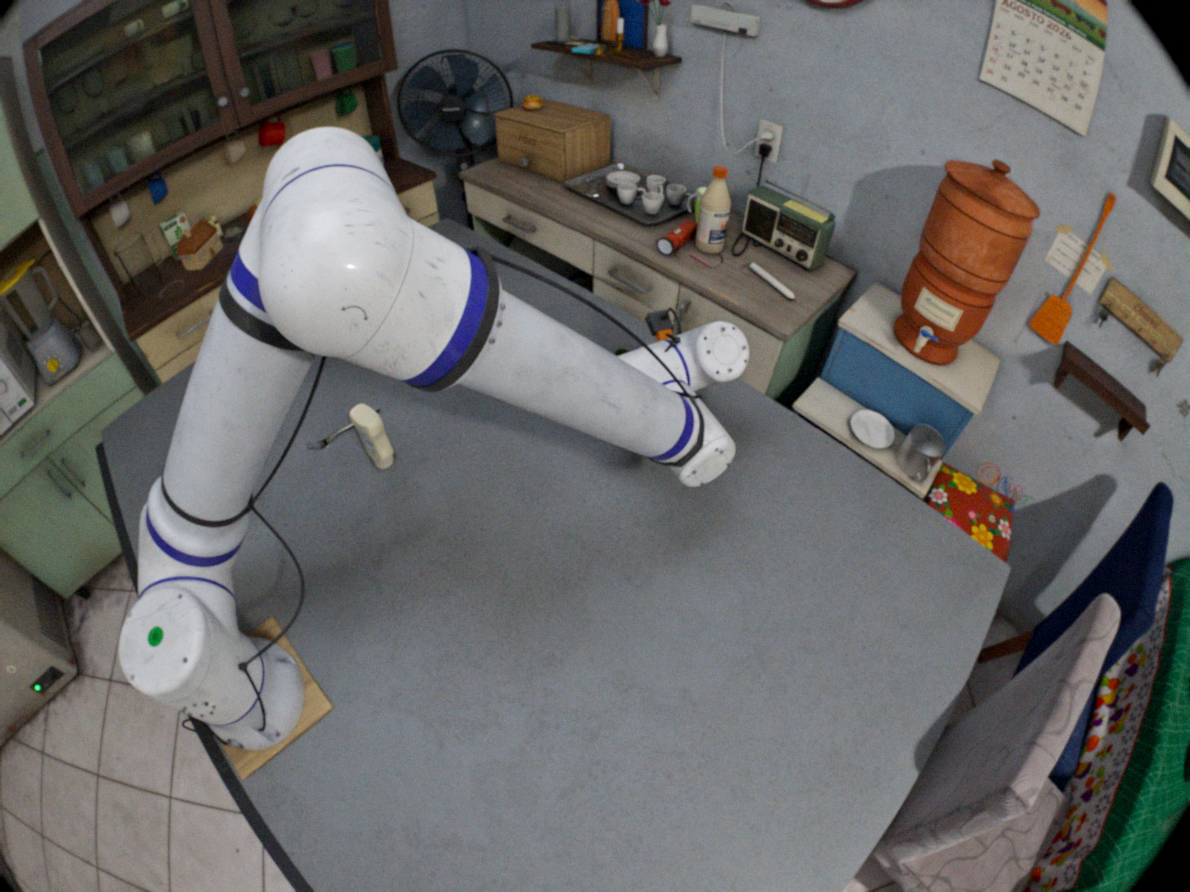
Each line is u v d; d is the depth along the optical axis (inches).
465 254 17.03
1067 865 22.59
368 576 36.93
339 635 34.07
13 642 43.24
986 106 33.36
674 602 35.63
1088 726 34.76
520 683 32.34
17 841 33.61
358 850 25.21
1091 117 25.35
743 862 24.78
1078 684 21.56
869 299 51.24
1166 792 17.66
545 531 39.24
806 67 44.45
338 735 29.76
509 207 67.48
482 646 33.88
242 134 60.08
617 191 61.67
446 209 96.22
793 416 45.78
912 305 42.91
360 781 28.00
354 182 14.78
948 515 50.93
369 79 65.69
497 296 17.34
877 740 28.63
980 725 32.04
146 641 21.61
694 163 62.95
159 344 54.99
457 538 38.91
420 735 30.09
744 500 40.55
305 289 13.32
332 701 31.15
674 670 32.68
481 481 42.02
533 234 67.32
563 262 78.63
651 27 53.59
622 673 32.68
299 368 21.38
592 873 24.90
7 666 42.90
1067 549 48.89
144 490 41.43
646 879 24.56
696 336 33.69
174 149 46.43
